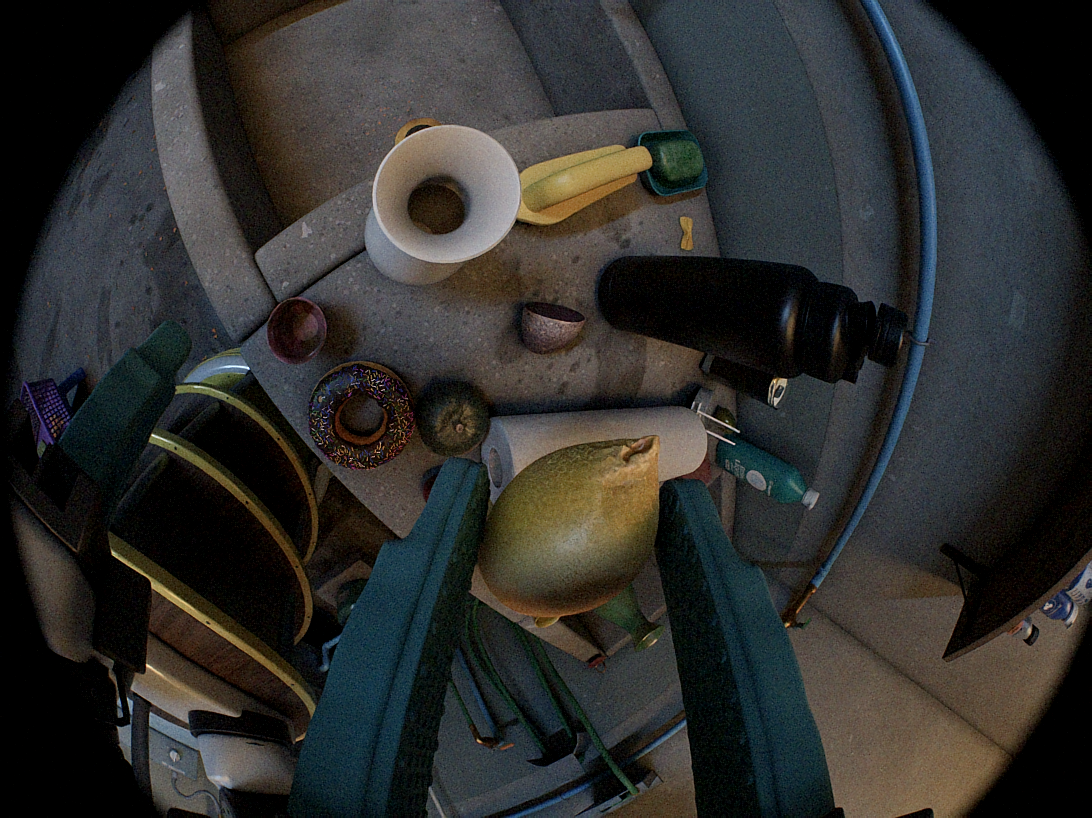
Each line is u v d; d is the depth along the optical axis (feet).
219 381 1.730
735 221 1.242
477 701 2.670
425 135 0.285
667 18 0.572
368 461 0.882
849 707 1.367
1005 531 0.441
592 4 0.573
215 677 0.479
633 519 0.247
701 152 1.036
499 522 0.279
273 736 0.519
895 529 1.208
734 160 1.004
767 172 0.924
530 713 2.532
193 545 0.880
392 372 0.867
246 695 0.572
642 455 0.251
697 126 1.000
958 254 0.414
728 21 0.436
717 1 0.366
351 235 0.690
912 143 0.298
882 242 0.697
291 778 0.427
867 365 1.059
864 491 1.262
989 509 0.552
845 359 0.541
